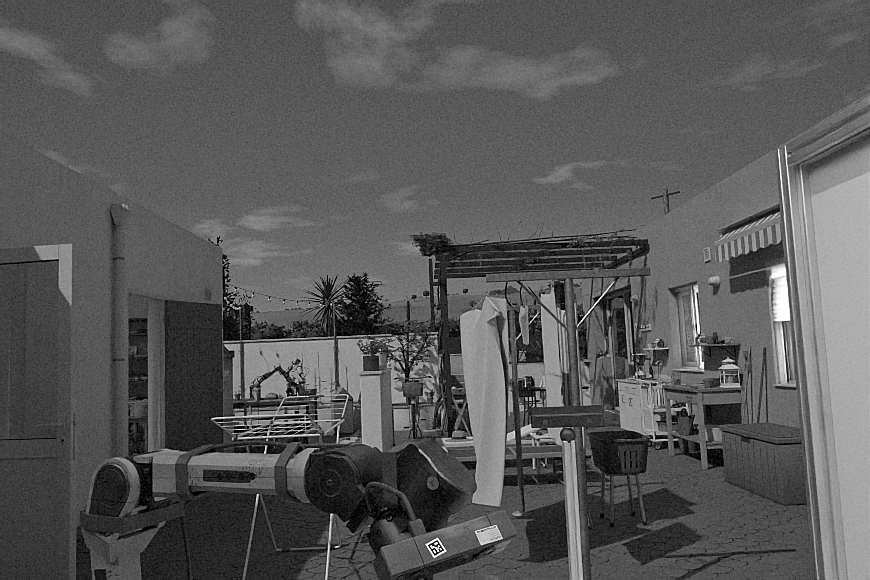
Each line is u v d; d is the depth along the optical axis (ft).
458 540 1.959
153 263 24.541
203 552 16.720
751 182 24.164
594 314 47.697
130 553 2.671
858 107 3.521
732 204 25.709
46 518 12.821
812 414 4.077
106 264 20.902
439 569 1.950
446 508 2.136
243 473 2.405
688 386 27.108
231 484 2.420
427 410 43.437
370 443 22.290
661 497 20.628
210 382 27.199
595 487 22.548
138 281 23.190
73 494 12.840
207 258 30.702
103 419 20.303
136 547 2.693
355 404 44.235
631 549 15.421
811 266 4.164
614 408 45.659
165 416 25.012
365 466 2.279
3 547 12.899
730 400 25.183
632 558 14.756
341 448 2.318
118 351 20.991
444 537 1.953
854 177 3.786
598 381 47.076
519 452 19.377
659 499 20.359
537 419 4.006
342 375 46.838
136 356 25.962
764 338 23.692
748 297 24.740
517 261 41.119
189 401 26.034
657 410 30.312
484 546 1.975
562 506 19.995
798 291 4.150
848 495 3.956
